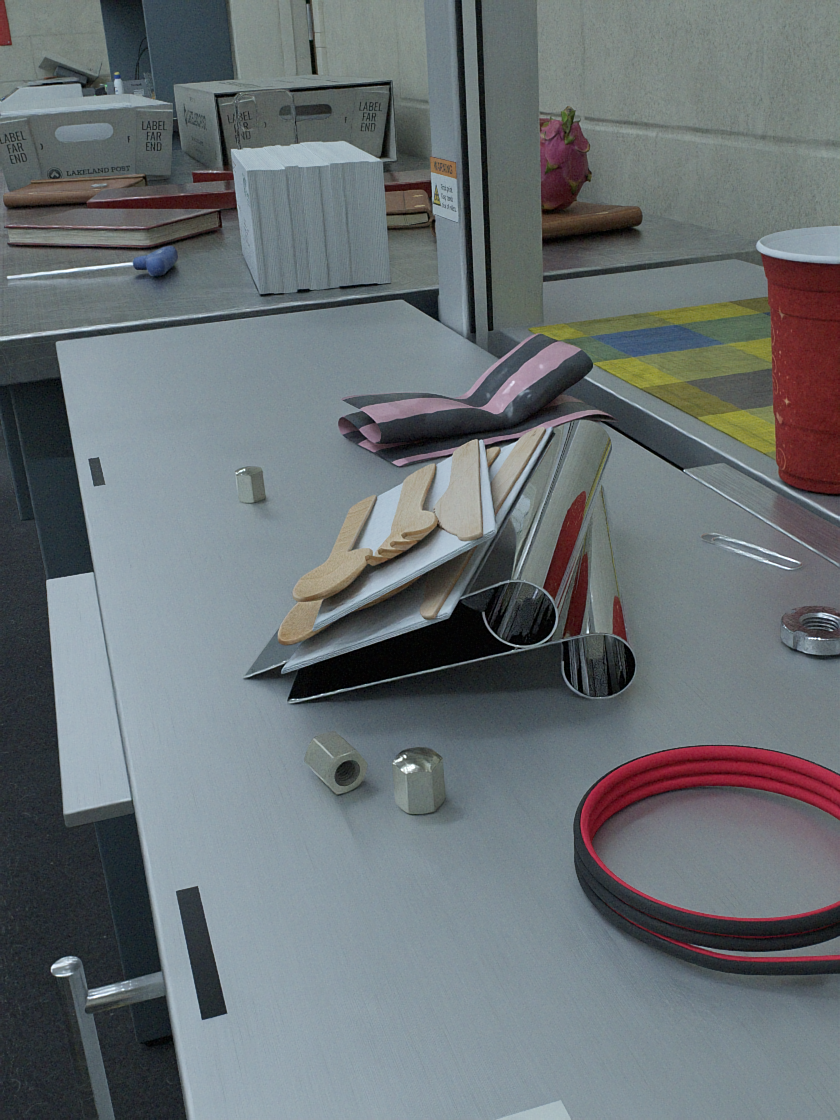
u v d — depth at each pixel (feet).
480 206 2.868
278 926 1.031
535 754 1.250
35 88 16.600
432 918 1.029
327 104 6.978
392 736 1.299
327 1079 0.877
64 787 1.342
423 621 1.289
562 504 1.466
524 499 1.509
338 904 1.053
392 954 0.992
